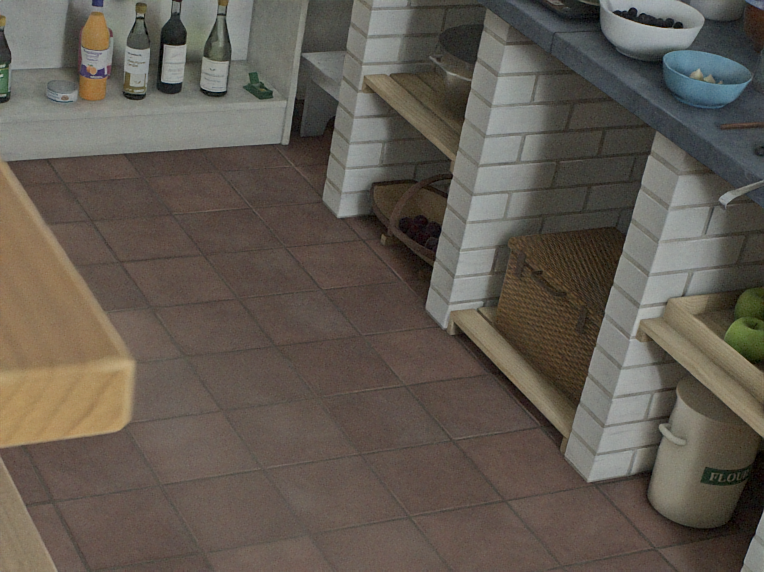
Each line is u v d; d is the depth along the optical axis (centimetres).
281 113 467.6
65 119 440.5
